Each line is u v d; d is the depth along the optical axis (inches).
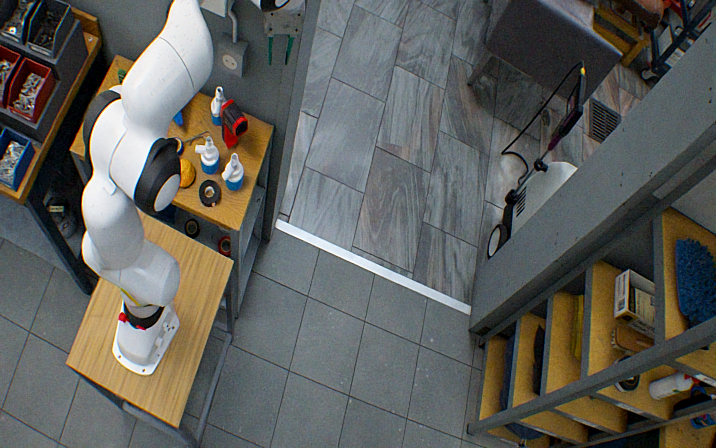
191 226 72.73
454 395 96.07
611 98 138.11
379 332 96.26
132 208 36.33
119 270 42.31
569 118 84.46
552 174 92.25
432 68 121.86
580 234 67.93
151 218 59.49
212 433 81.97
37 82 54.15
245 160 64.74
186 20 33.74
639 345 63.45
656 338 50.78
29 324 78.35
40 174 56.95
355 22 120.12
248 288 92.09
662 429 66.76
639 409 62.39
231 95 66.05
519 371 82.17
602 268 68.10
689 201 55.74
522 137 122.68
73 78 58.46
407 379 94.65
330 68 113.50
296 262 96.33
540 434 87.50
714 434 68.26
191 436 65.97
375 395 91.99
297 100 71.98
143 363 52.79
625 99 140.00
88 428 76.15
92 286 82.97
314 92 110.18
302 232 98.60
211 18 56.13
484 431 90.40
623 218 62.00
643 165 56.85
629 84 143.02
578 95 83.28
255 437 83.76
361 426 89.40
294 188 101.30
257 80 62.37
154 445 78.55
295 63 57.75
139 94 31.32
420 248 104.62
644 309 66.09
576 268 71.78
